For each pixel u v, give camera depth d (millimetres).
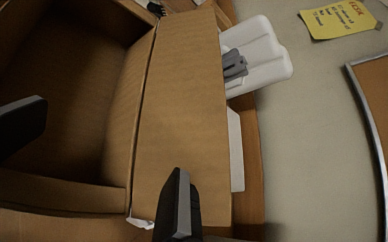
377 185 179
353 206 201
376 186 180
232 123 308
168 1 345
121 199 101
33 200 59
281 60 237
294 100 356
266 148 371
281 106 375
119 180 116
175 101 123
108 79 187
